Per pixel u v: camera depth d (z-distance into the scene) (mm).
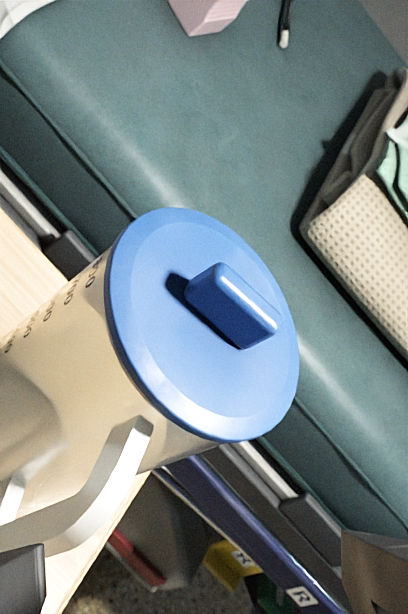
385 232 852
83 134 751
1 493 373
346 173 898
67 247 809
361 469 847
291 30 1034
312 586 874
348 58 1106
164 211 334
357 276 852
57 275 509
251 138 885
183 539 1129
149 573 1153
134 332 297
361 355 865
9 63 735
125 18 821
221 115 865
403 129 913
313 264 872
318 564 936
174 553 1134
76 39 761
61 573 435
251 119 898
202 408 304
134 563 1154
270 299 355
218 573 964
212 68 888
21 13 722
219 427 308
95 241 814
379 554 136
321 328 837
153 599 1473
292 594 892
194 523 1153
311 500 883
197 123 832
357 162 900
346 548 156
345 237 841
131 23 824
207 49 895
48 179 792
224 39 925
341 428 830
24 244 502
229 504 847
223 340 326
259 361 335
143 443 307
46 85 739
